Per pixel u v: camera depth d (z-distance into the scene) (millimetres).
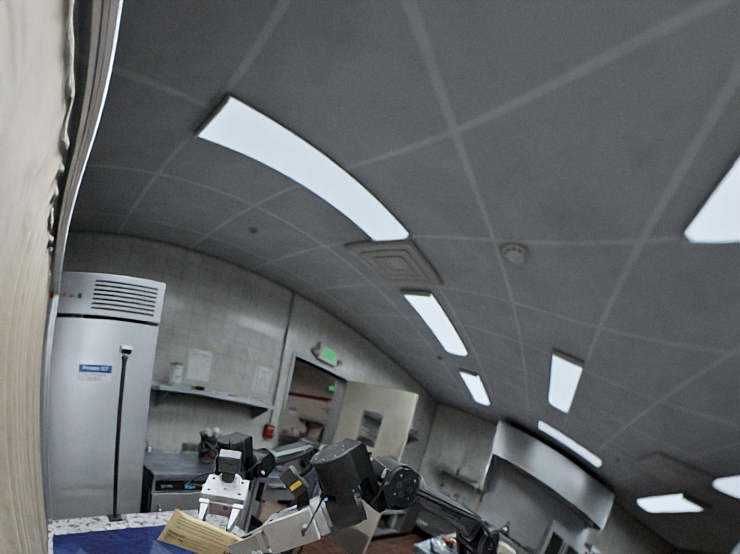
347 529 3232
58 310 931
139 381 1303
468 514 326
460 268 506
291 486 387
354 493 351
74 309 962
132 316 1099
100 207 782
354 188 336
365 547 3024
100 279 917
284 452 671
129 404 1349
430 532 4206
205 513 503
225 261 1615
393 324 1867
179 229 1151
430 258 608
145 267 1456
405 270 869
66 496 1457
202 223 1053
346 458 318
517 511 2890
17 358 307
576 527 1626
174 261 1496
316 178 358
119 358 1193
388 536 4020
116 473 1097
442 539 1350
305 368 6934
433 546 1285
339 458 317
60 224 241
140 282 1002
